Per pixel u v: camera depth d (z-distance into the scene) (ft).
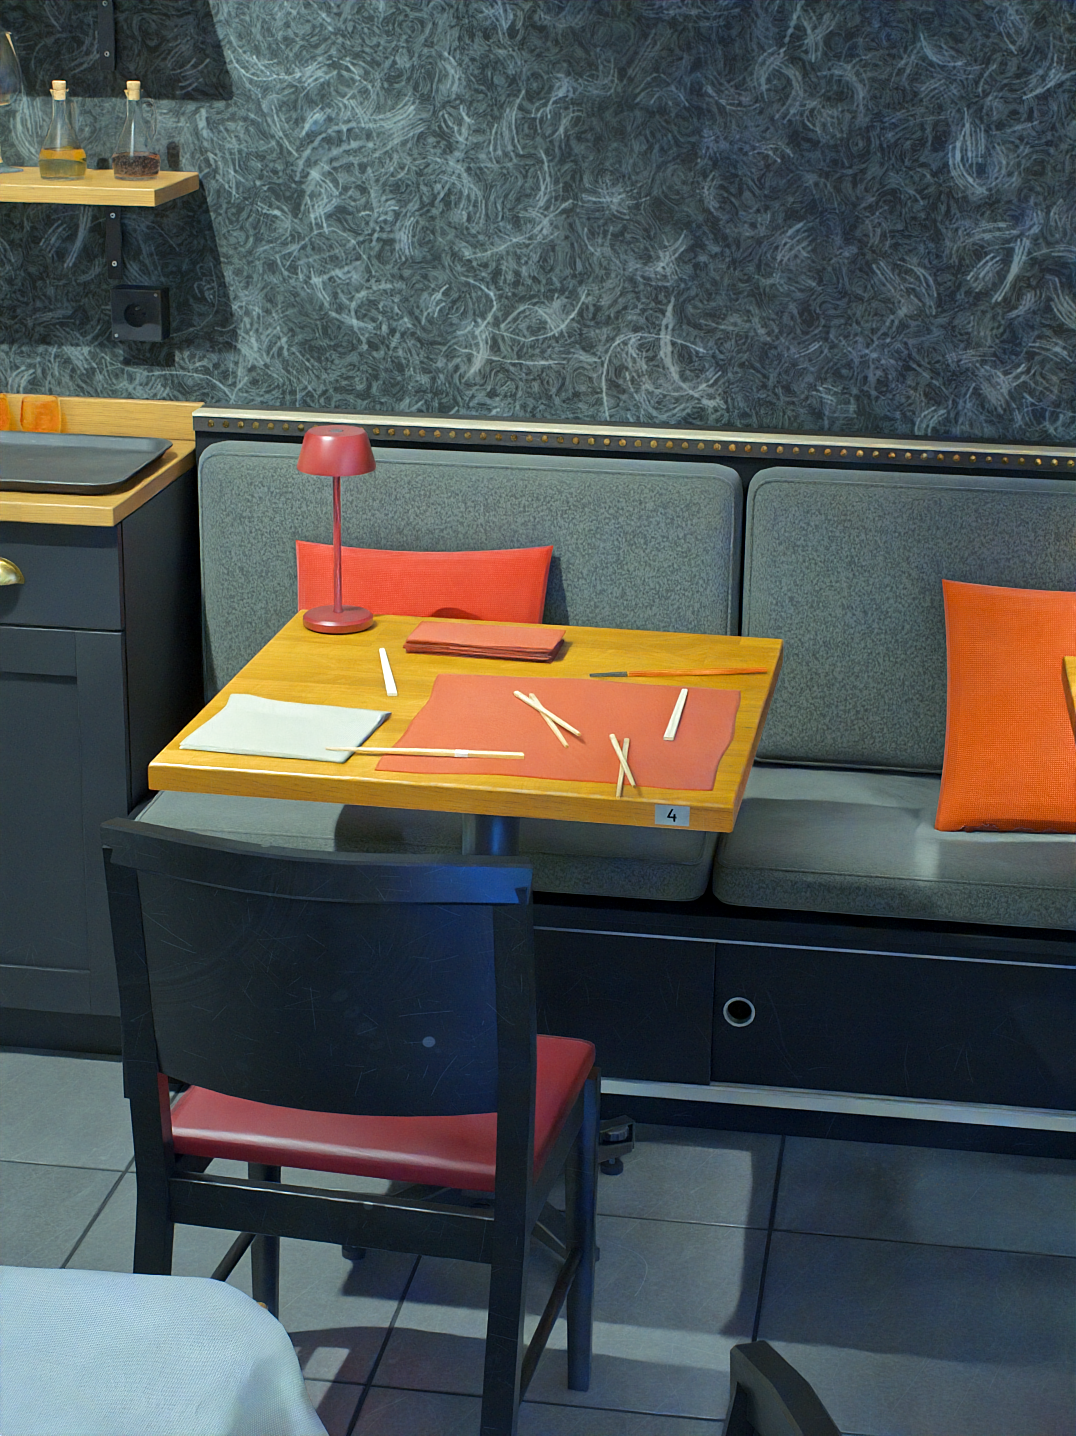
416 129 12.890
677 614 12.850
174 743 10.316
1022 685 12.215
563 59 12.674
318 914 8.336
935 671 12.732
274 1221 9.063
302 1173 12.050
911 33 12.381
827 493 12.557
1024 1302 11.045
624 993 12.219
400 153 12.939
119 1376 5.947
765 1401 5.423
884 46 12.419
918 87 12.452
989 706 12.244
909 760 12.901
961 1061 12.111
